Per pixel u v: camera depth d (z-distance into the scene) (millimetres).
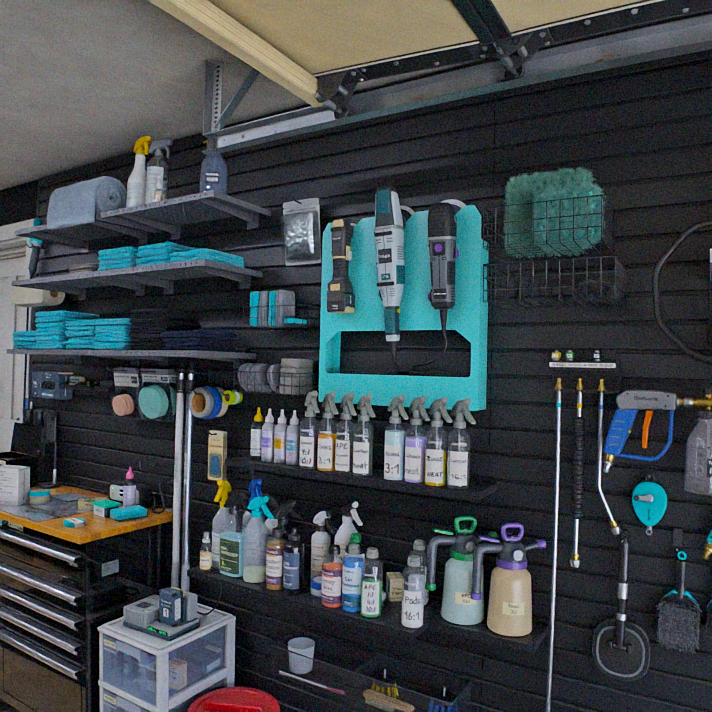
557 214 1536
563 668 1625
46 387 2827
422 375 1806
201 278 2400
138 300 2599
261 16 1249
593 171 1627
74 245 2770
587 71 1268
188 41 1739
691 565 1471
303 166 2150
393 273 1778
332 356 2054
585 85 1643
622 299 1514
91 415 2751
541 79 1314
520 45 1235
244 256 2283
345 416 1844
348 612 1703
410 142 1926
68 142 2566
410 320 1825
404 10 1187
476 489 1637
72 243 2758
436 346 1858
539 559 1672
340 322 1957
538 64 1328
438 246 1694
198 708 1931
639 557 1536
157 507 2447
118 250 2232
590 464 1611
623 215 1584
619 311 1583
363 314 1913
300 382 2014
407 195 1926
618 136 1594
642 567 1531
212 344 2067
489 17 1177
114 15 1601
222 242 2346
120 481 2512
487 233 1606
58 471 2903
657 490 1488
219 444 2238
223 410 2258
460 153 1850
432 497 1864
